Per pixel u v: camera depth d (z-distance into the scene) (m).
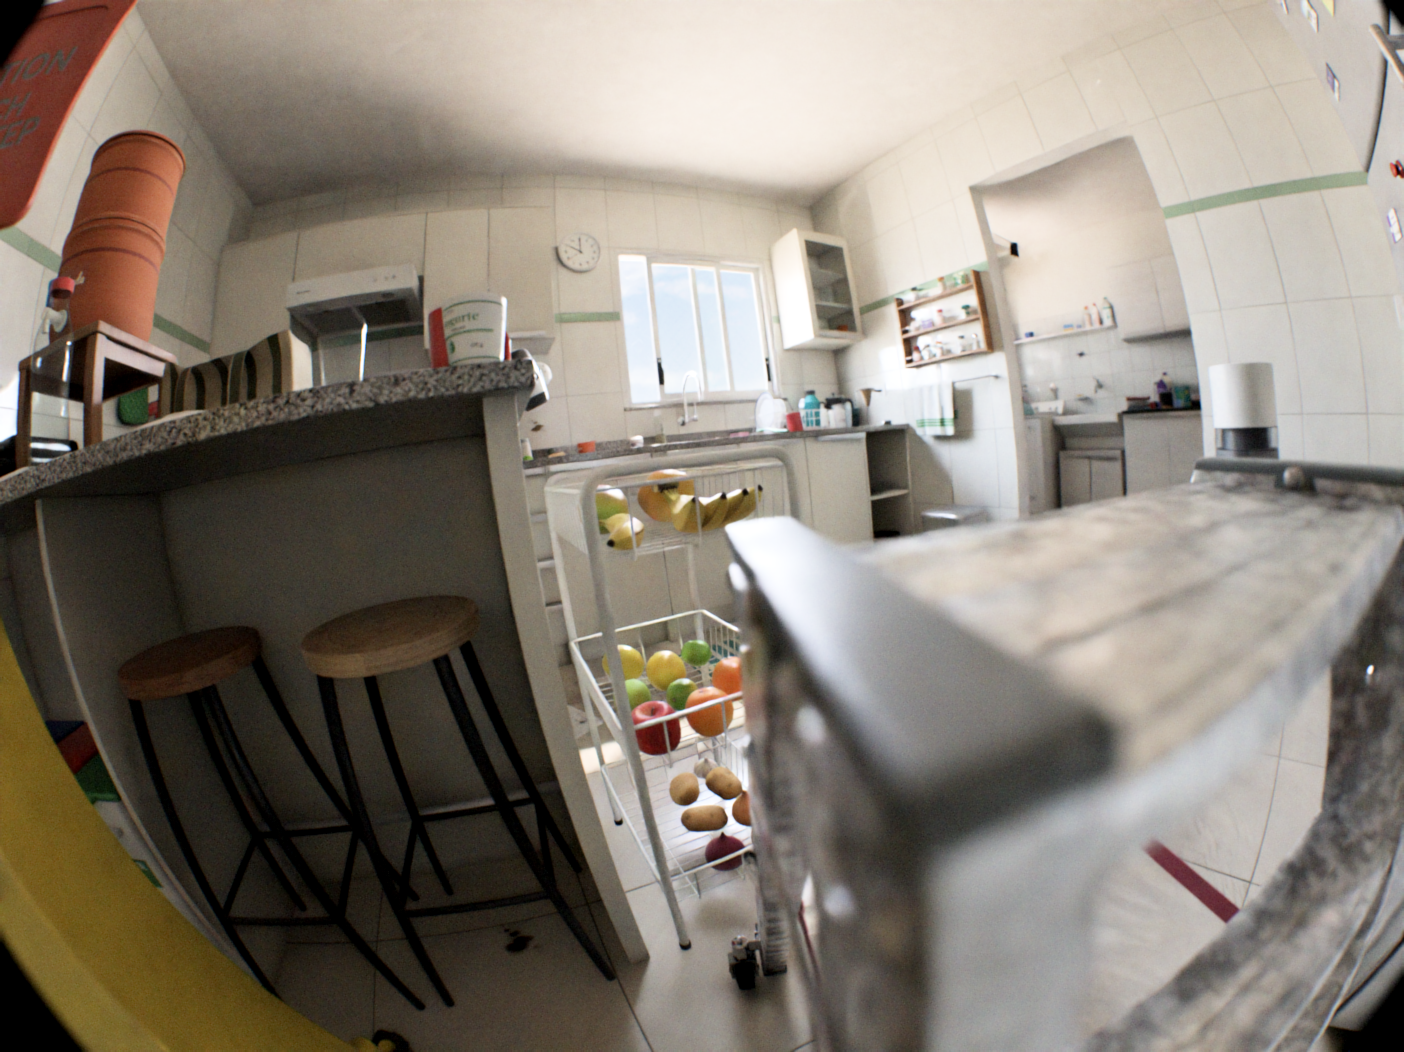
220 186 1.055
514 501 0.476
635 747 0.535
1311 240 0.541
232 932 0.251
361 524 0.690
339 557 0.671
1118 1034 0.064
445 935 0.556
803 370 3.015
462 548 0.775
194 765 0.409
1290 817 0.310
